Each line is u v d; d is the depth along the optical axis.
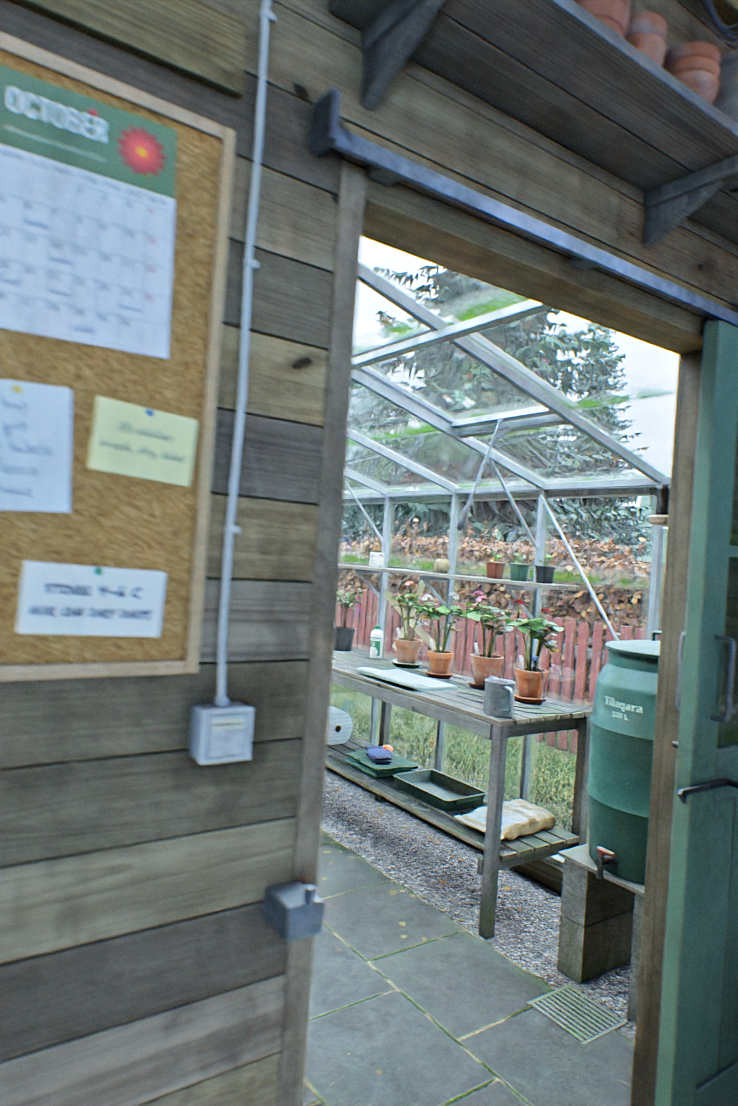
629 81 1.188
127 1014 0.954
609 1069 1.994
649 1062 1.771
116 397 0.912
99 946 0.930
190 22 0.945
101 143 0.892
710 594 1.624
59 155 0.865
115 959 0.943
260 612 1.047
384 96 1.144
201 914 1.011
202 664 1.000
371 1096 1.836
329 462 1.107
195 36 0.949
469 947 2.574
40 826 0.885
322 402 1.097
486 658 3.236
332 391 1.106
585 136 1.347
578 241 1.346
